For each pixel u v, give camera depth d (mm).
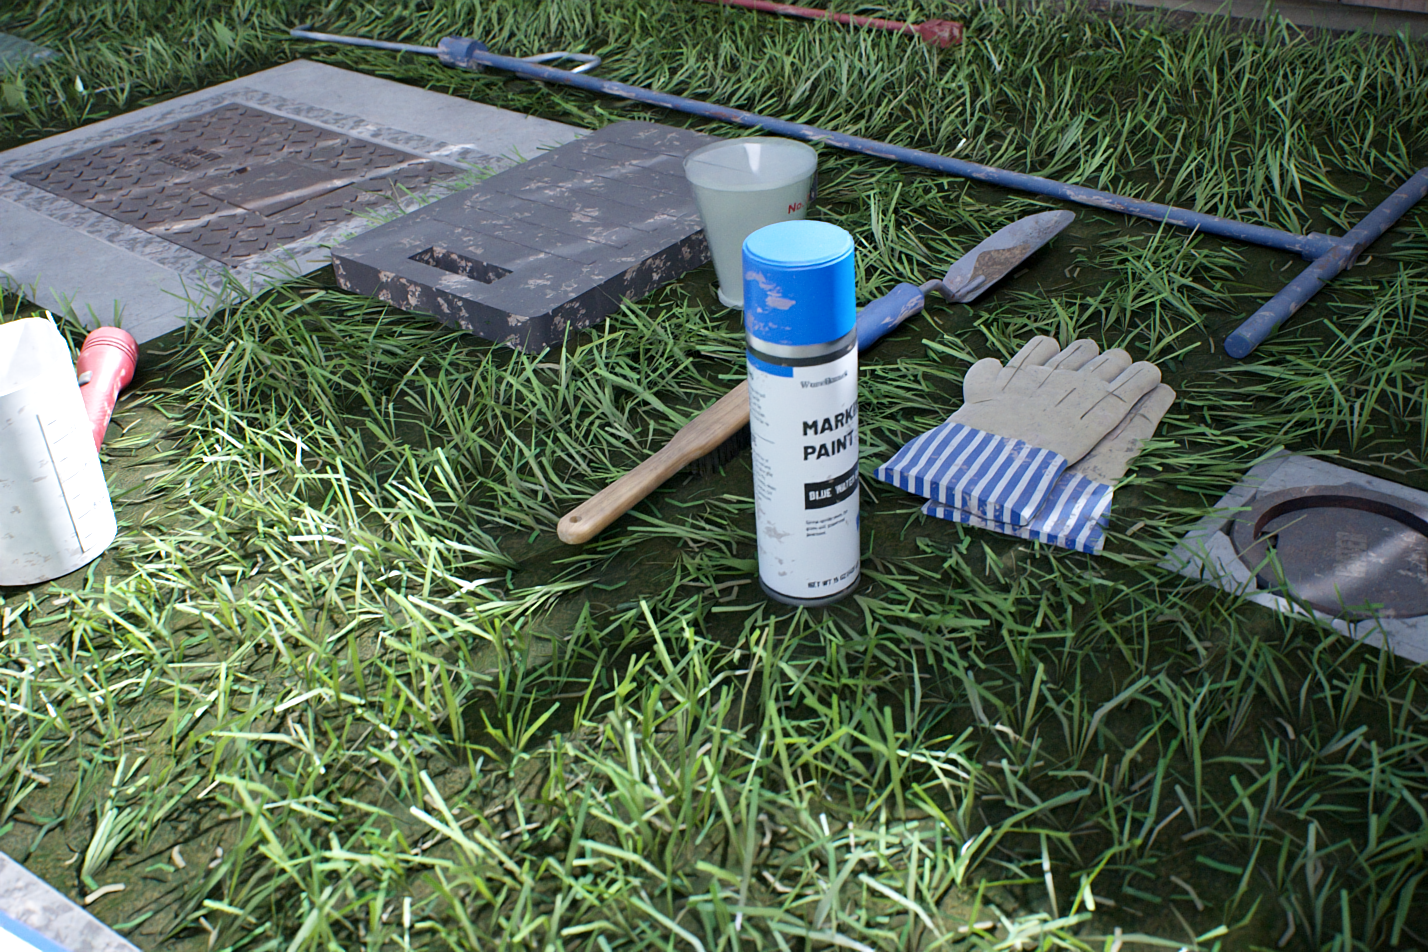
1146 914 690
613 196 1425
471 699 854
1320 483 988
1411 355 1125
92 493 991
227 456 1068
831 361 818
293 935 714
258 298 1363
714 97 1749
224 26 2229
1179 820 738
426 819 701
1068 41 1877
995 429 1026
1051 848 728
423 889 733
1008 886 709
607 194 1430
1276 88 1612
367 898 674
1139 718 803
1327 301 1212
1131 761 776
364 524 1022
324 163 1682
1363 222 1291
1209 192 1393
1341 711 783
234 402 1141
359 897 731
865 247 1370
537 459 1081
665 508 1013
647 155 1522
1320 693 811
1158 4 1985
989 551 928
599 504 951
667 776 789
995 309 1241
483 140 1706
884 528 975
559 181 1470
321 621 929
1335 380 1036
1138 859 719
